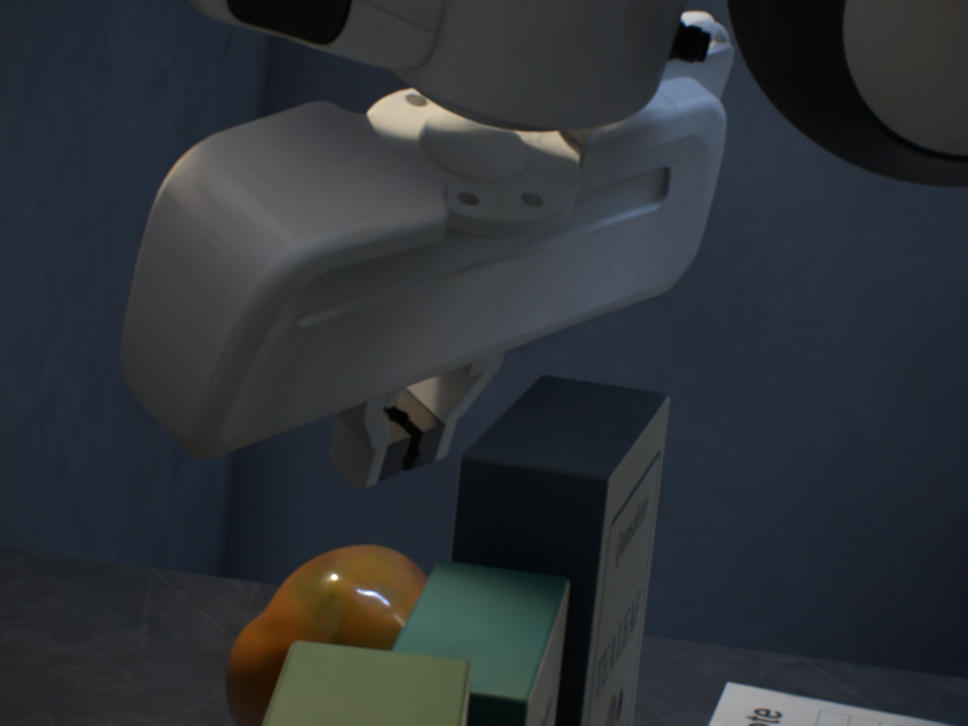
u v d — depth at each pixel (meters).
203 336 0.651
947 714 0.937
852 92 0.541
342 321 0.678
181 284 0.654
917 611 1.760
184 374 0.659
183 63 1.474
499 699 0.516
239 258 0.641
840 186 1.711
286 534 1.803
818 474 1.750
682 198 0.761
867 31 0.530
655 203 0.756
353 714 0.457
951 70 0.531
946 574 1.752
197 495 1.670
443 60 0.642
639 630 0.718
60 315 1.262
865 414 1.738
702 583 1.774
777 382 1.741
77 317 1.297
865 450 1.743
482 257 0.711
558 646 0.587
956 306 1.717
